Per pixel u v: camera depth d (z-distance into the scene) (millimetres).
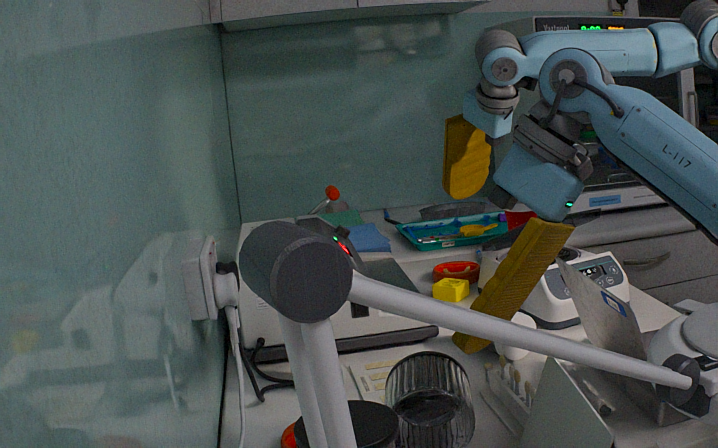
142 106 588
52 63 321
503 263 659
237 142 2032
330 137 2070
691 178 566
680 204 592
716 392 316
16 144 263
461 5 1814
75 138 360
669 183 588
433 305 231
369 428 607
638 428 711
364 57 2032
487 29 1980
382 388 897
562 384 625
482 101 1011
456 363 766
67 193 337
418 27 2035
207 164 1182
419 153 2121
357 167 2102
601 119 614
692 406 326
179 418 573
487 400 829
